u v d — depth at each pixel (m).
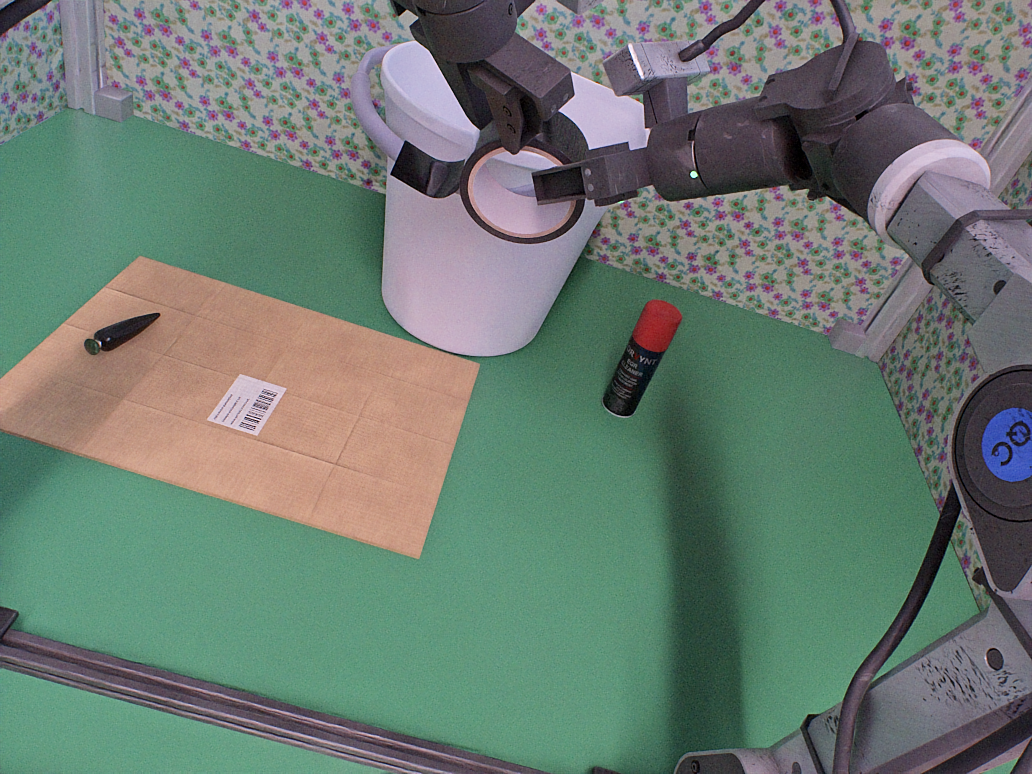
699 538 0.809
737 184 0.495
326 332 0.888
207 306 0.864
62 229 0.902
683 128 0.504
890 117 0.397
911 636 0.786
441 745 0.549
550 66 0.446
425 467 0.771
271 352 0.836
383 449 0.774
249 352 0.826
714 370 1.065
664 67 0.505
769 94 0.456
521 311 0.892
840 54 0.441
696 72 0.532
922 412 1.059
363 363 0.865
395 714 0.578
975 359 0.981
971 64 0.975
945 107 1.010
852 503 0.926
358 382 0.838
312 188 1.136
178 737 0.523
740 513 0.856
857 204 0.405
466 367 0.911
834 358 1.187
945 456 0.982
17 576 0.576
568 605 0.697
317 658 0.594
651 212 1.150
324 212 1.094
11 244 0.857
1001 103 0.998
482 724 0.590
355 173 1.170
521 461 0.822
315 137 1.143
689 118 0.506
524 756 0.581
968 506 0.284
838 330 1.203
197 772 0.510
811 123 0.434
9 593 0.565
